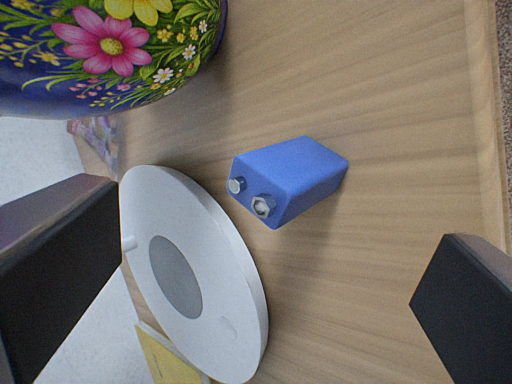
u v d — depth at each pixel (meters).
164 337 0.339
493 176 0.093
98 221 0.058
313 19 0.113
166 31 0.102
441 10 0.087
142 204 0.232
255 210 0.097
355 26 0.104
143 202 0.229
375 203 0.119
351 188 0.124
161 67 0.111
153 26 0.097
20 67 0.083
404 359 0.133
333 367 0.166
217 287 0.191
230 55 0.146
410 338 0.127
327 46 0.113
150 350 0.360
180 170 0.209
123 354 0.394
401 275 0.121
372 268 0.129
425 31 0.091
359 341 0.147
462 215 0.100
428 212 0.107
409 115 0.101
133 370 0.403
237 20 0.137
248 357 0.191
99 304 0.375
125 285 0.400
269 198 0.094
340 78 0.113
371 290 0.133
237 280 0.172
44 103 0.097
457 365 0.057
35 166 0.332
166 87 0.126
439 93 0.093
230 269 0.174
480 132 0.090
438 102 0.094
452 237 0.065
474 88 0.088
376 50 0.102
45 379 0.331
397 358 0.135
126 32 0.092
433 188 0.103
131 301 0.405
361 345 0.147
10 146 0.317
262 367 0.217
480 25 0.084
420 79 0.096
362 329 0.143
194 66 0.130
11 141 0.318
